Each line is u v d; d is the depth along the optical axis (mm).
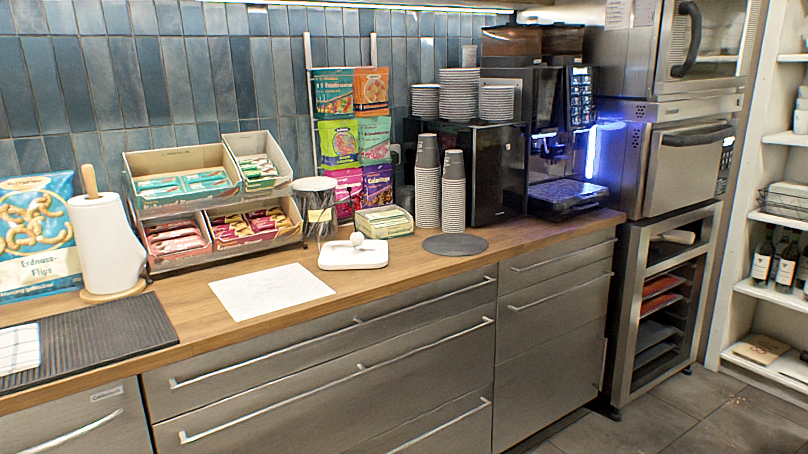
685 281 2297
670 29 1645
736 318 2426
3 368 965
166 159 1487
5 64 1296
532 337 1779
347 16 1776
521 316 1716
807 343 2378
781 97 2119
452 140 1744
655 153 1793
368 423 1443
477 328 1542
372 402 1432
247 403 1209
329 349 1305
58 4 1327
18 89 1323
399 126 2006
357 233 1489
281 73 1695
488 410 1739
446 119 1876
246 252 1503
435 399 1576
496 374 1716
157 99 1508
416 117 1961
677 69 1683
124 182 1462
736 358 2371
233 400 1187
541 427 1950
